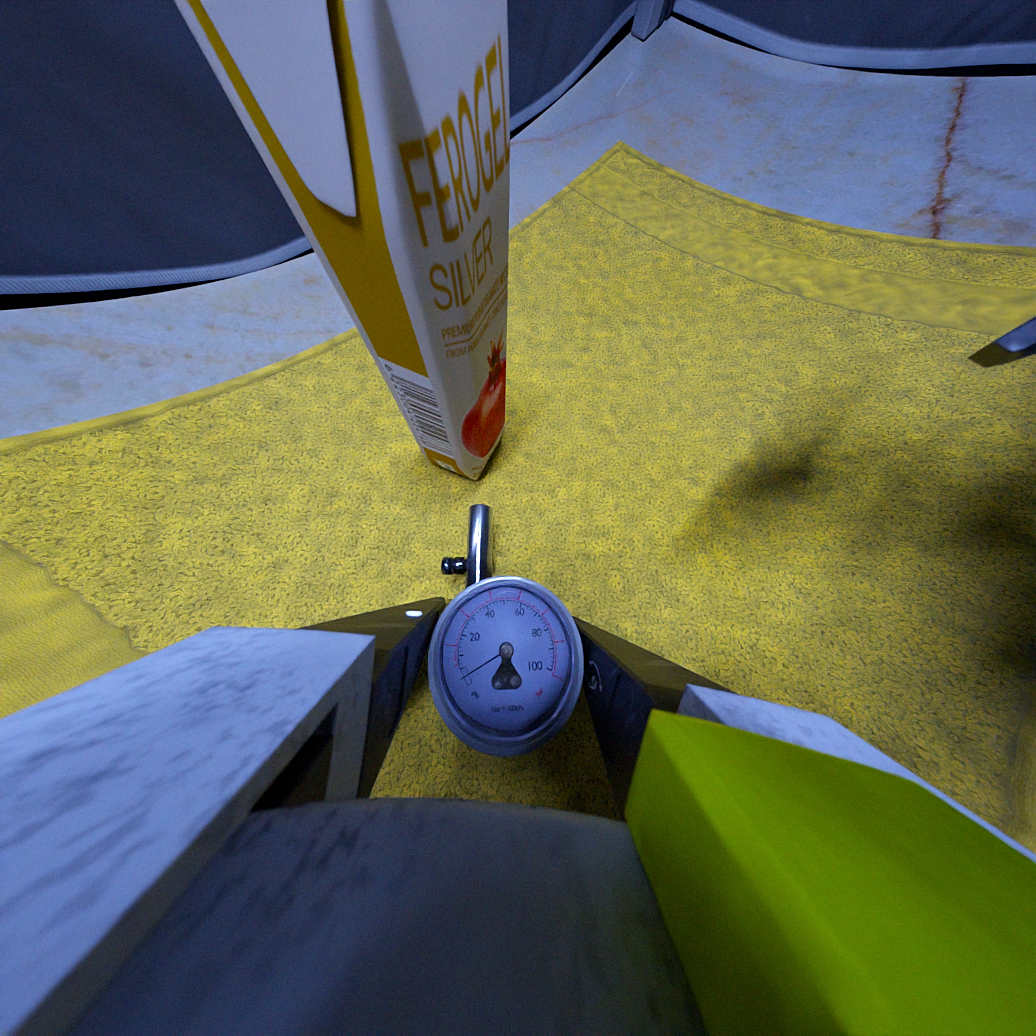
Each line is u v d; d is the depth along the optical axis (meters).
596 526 0.130
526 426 0.151
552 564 0.122
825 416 0.160
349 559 0.118
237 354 0.162
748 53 0.293
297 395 0.150
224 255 0.177
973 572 0.130
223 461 0.133
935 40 0.267
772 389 0.168
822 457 0.150
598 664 0.074
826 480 0.145
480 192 0.056
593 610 0.115
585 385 0.165
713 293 0.197
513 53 0.241
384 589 0.114
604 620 0.114
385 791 0.092
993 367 0.170
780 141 0.257
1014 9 0.258
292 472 0.133
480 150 0.054
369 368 0.161
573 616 0.107
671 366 0.174
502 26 0.054
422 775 0.093
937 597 0.125
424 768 0.094
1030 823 0.103
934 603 0.125
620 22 0.303
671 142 0.261
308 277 0.189
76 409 0.142
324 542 0.121
